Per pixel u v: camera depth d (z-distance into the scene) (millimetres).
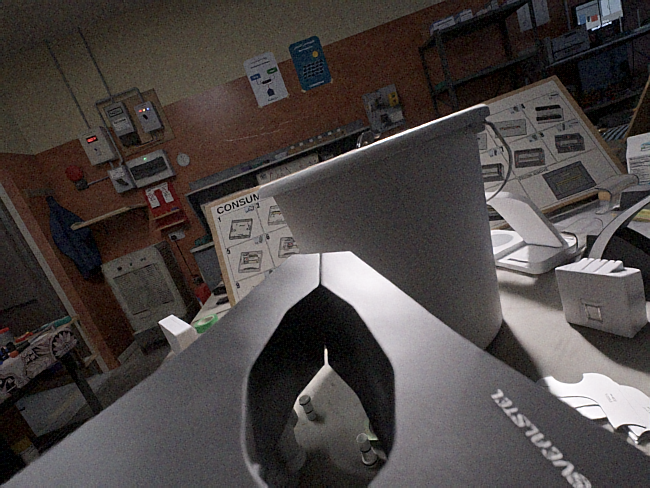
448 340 59
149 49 2922
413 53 3085
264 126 3123
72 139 3026
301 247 411
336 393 421
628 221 410
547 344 374
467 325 370
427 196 321
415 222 326
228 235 797
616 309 341
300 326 78
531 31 3120
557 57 2801
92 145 2971
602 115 3190
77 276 3004
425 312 67
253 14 2924
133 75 2955
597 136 766
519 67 3179
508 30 3103
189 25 2906
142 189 3160
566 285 377
